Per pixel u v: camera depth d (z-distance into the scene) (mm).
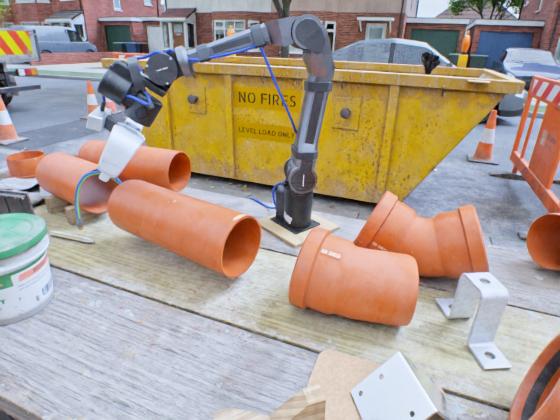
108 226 823
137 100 655
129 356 486
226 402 428
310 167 750
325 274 513
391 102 2421
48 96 7926
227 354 495
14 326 527
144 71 3088
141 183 714
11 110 6302
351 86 2511
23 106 6699
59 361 473
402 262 522
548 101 2934
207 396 434
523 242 2418
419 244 625
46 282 564
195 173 3491
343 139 2674
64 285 621
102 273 657
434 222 639
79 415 405
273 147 2910
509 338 536
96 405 417
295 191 769
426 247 620
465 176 3657
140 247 744
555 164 2611
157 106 678
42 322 537
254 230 653
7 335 510
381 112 2503
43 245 548
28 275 525
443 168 3879
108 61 3133
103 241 762
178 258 711
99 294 602
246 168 3077
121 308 573
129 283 633
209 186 3177
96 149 970
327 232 559
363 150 2650
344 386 450
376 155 2628
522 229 2597
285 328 545
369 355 501
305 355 498
